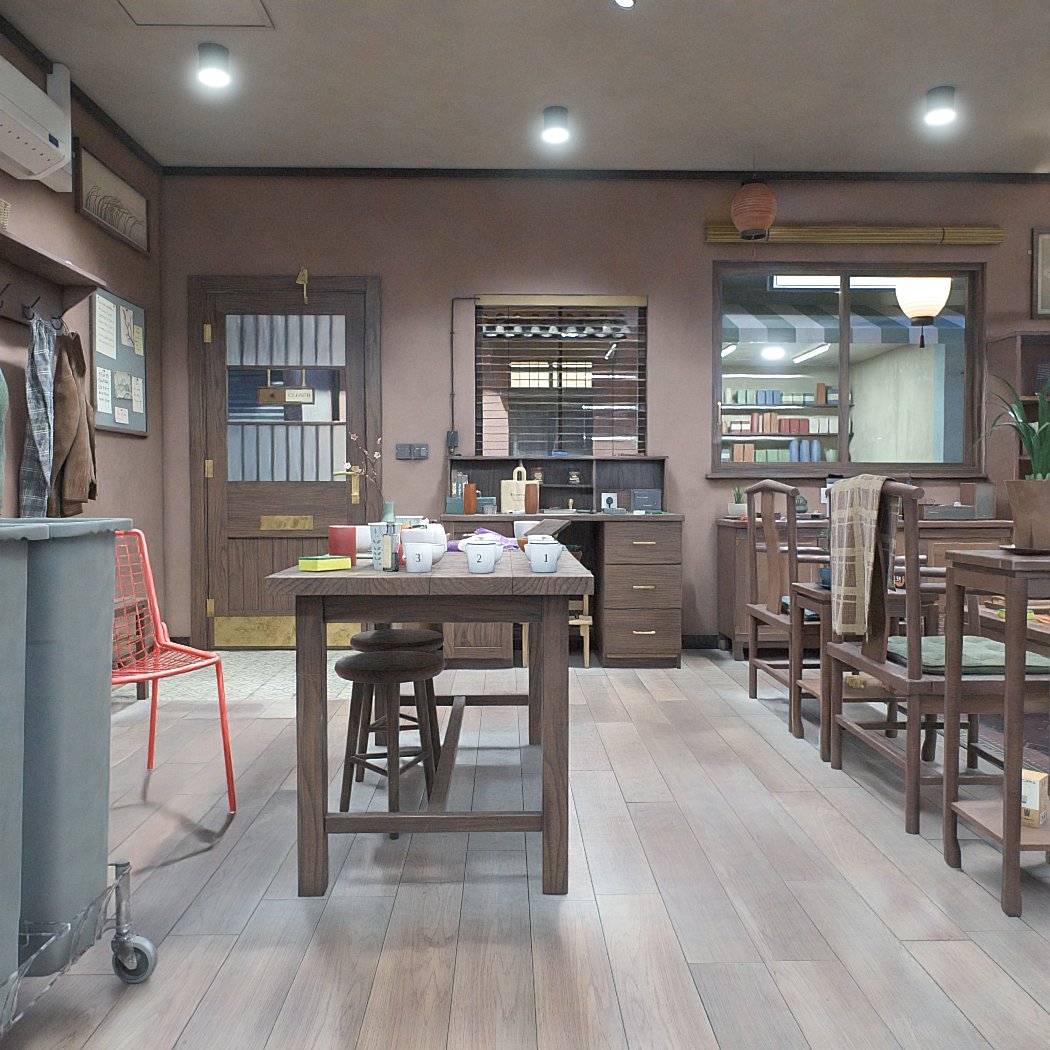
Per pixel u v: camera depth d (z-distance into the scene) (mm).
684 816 2537
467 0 3315
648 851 2291
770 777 2878
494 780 2848
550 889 2044
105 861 1646
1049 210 5160
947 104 4024
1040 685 2391
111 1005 1607
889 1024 1550
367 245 5080
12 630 1331
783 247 5133
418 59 3769
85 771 1555
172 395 5082
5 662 1314
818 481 5180
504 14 3412
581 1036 1516
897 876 2142
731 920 1923
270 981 1685
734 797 2691
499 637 4582
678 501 5165
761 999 1625
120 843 2343
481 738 3330
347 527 2188
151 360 4925
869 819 2512
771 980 1688
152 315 4940
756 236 4799
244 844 2335
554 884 2044
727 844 2335
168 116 4345
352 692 2534
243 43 3634
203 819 2512
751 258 5131
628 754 3127
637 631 4589
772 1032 1527
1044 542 2005
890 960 1760
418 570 2037
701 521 5172
